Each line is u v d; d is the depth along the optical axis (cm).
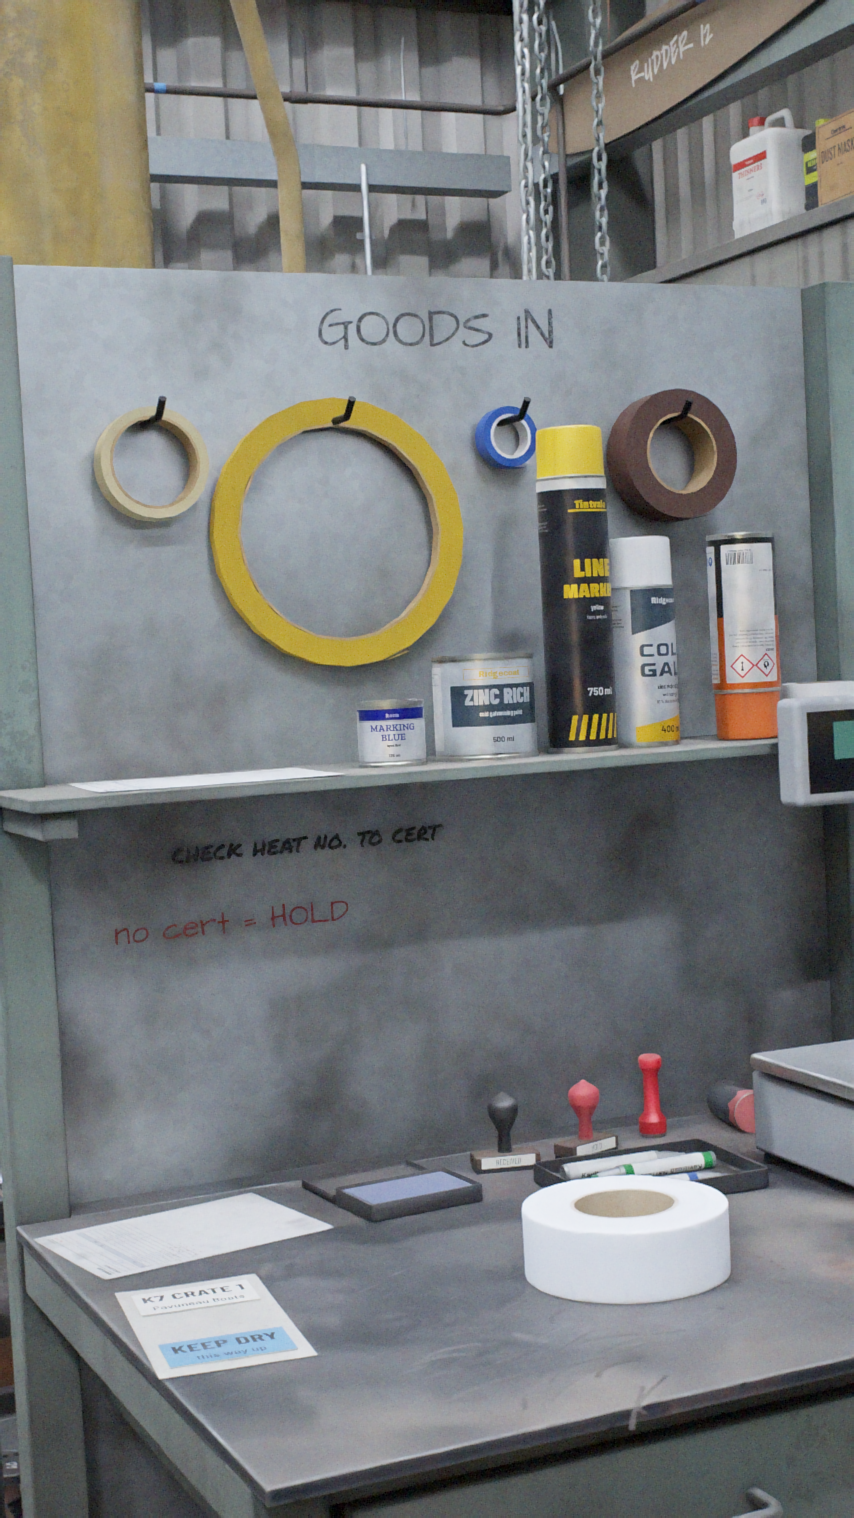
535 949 202.5
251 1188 186.1
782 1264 155.7
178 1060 187.7
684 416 201.8
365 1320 147.7
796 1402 137.8
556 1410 128.5
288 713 191.3
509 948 201.3
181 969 187.6
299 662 191.6
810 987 215.9
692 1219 150.3
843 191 441.8
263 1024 191.0
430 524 196.7
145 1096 186.6
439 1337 143.3
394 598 195.4
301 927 192.3
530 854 202.0
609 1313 146.5
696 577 209.0
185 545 186.8
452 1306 149.8
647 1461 132.6
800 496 213.9
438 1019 198.4
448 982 198.7
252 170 548.3
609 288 204.0
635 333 205.4
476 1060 200.1
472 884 199.5
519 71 220.3
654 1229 148.3
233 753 189.2
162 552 185.9
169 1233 172.6
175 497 186.3
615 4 546.8
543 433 188.0
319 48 578.3
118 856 185.0
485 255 599.5
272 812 190.9
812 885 215.7
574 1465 130.4
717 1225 151.2
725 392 209.8
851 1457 139.2
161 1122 187.2
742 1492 135.6
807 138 460.5
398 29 586.5
